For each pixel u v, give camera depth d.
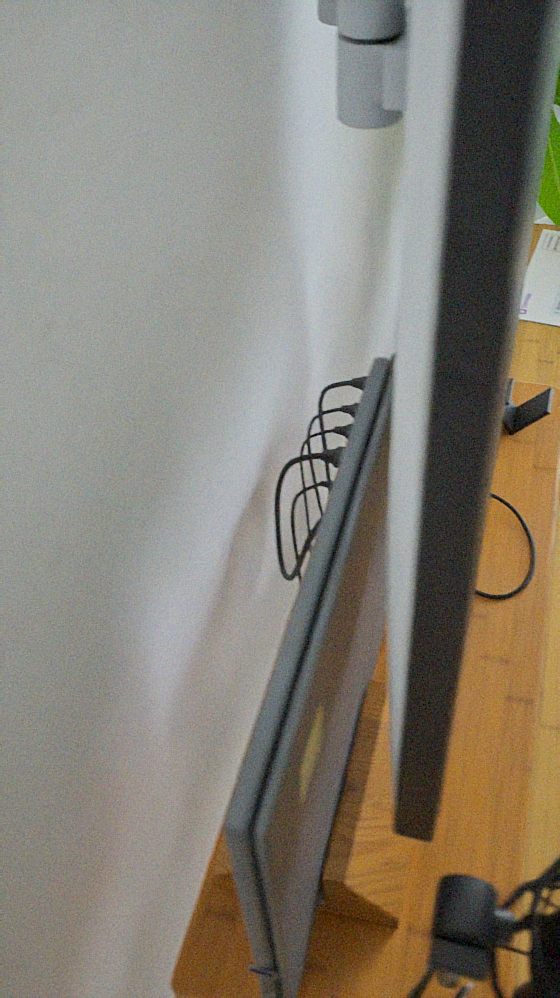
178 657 0.702
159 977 0.787
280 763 0.387
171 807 0.744
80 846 0.568
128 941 0.689
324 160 0.915
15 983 0.507
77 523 0.494
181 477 0.645
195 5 0.542
